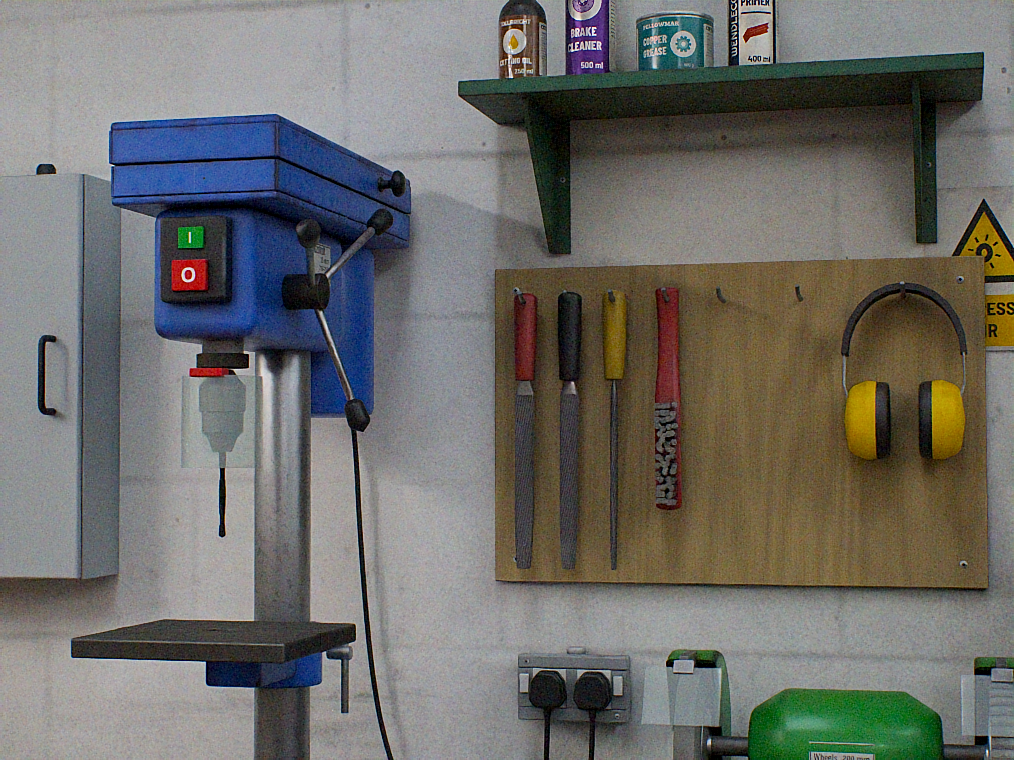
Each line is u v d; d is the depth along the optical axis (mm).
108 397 2540
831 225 2338
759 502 2327
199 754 2526
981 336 2267
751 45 2237
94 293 2503
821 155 2344
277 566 2207
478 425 2444
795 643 2329
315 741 2484
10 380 2483
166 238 1995
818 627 2322
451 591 2445
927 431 2202
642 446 2367
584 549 2381
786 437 2322
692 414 2353
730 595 2352
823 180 2342
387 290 2483
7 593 2609
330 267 2119
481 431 2443
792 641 2330
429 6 2484
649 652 2375
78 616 2579
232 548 2525
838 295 2312
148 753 2545
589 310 2392
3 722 2602
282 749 2199
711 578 2339
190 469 2546
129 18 2595
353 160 2212
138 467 2565
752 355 2336
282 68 2534
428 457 2460
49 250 2476
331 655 2245
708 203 2378
